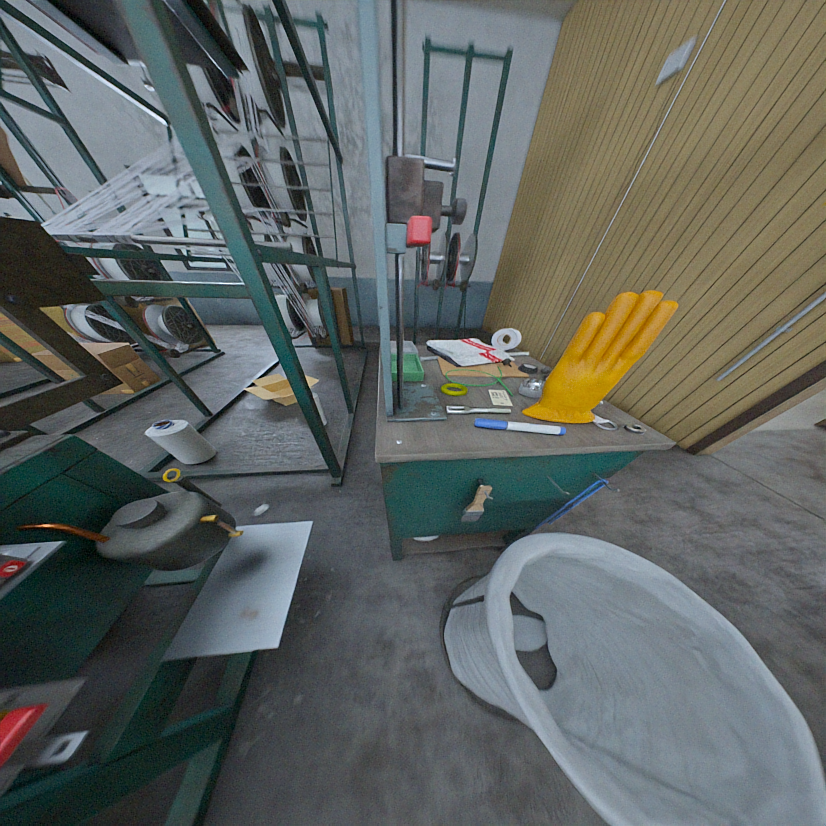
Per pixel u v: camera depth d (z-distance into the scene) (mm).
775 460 1393
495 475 414
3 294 280
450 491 447
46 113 1349
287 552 522
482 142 2735
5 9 758
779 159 1059
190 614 425
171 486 1090
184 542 309
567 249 2296
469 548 817
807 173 992
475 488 447
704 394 1351
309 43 2187
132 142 2515
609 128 1822
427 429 374
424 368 608
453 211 235
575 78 2106
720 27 1217
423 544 820
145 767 345
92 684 575
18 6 1952
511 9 2138
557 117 2337
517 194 3081
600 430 387
